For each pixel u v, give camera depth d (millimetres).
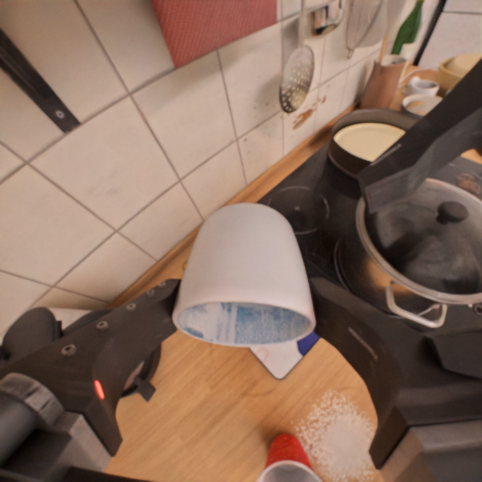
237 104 311
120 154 240
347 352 77
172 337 350
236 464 238
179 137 282
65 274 283
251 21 179
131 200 293
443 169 397
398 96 584
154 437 273
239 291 71
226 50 240
